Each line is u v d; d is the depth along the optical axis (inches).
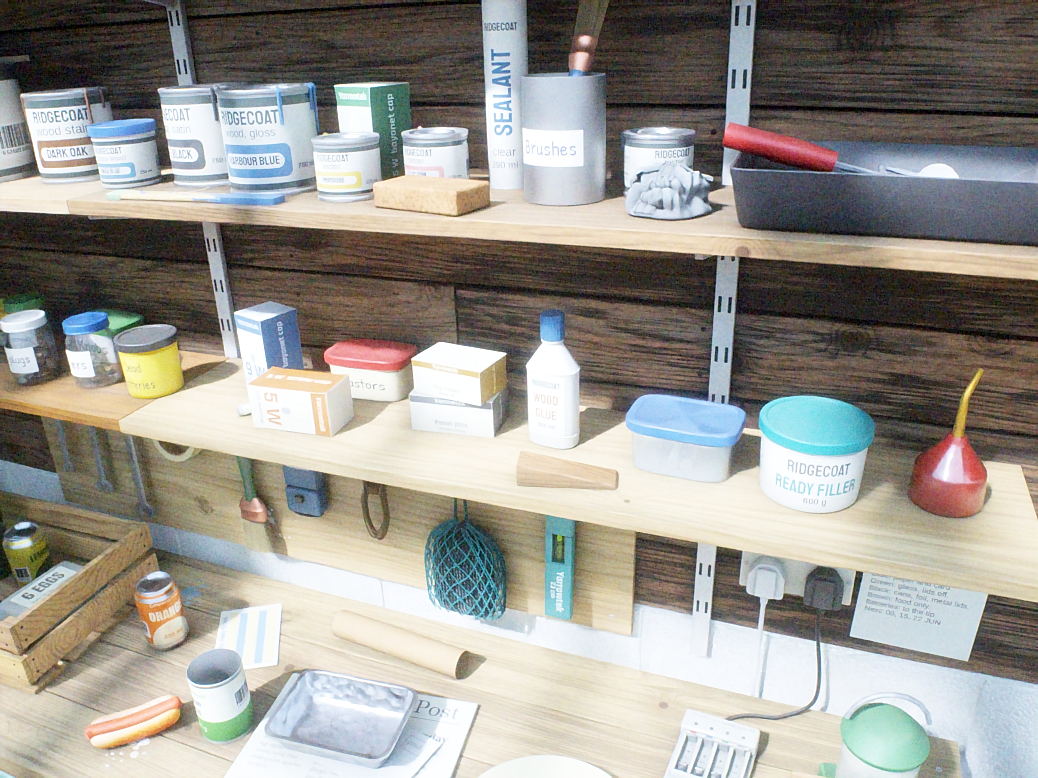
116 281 53.39
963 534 31.61
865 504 33.85
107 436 58.77
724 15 34.30
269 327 44.29
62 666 49.10
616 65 36.73
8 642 45.76
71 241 53.53
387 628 49.81
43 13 47.27
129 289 53.23
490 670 48.67
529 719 45.09
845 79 33.55
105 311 53.05
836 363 38.24
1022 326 34.60
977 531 31.76
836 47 33.21
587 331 42.33
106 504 61.96
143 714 44.10
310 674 45.81
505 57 34.50
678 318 40.26
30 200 39.65
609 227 29.53
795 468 32.83
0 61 43.73
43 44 48.16
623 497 35.02
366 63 41.08
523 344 44.00
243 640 51.37
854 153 33.10
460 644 50.81
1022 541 31.01
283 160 36.62
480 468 37.66
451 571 48.54
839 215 27.28
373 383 44.15
